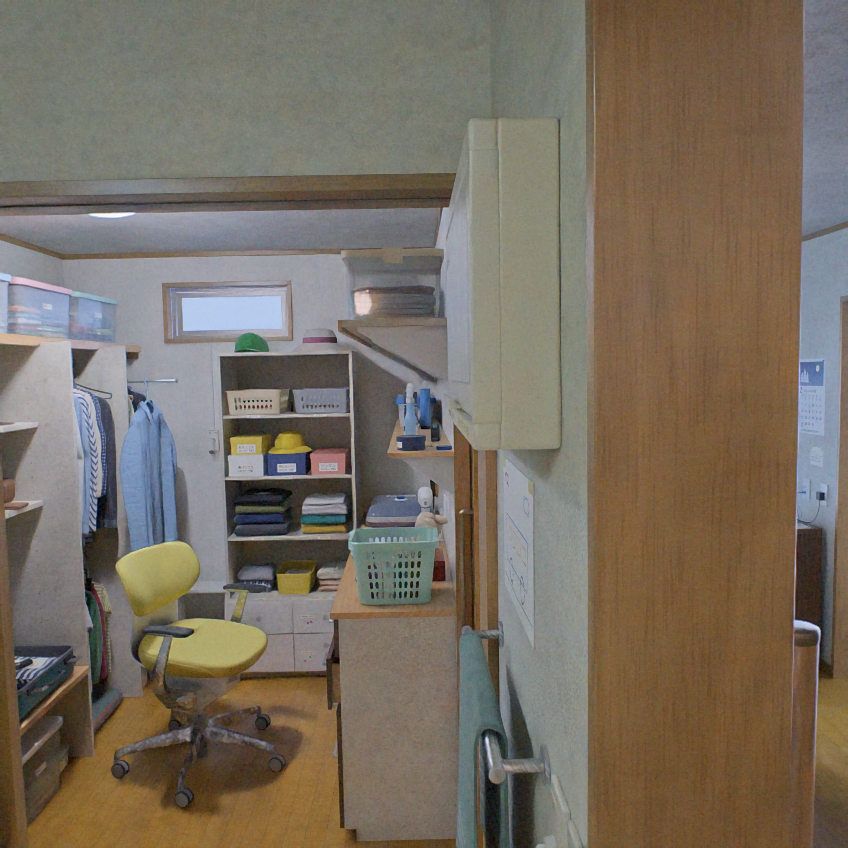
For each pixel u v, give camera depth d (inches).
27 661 120.89
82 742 131.58
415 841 106.46
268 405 160.26
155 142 50.92
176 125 50.85
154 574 129.96
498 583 52.94
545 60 30.92
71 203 52.89
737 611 22.49
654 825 22.98
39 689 111.13
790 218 21.60
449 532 127.44
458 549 100.27
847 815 110.08
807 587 159.91
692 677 22.63
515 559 43.06
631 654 22.55
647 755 22.80
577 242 25.80
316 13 50.42
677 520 22.25
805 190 122.30
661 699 22.67
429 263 115.51
